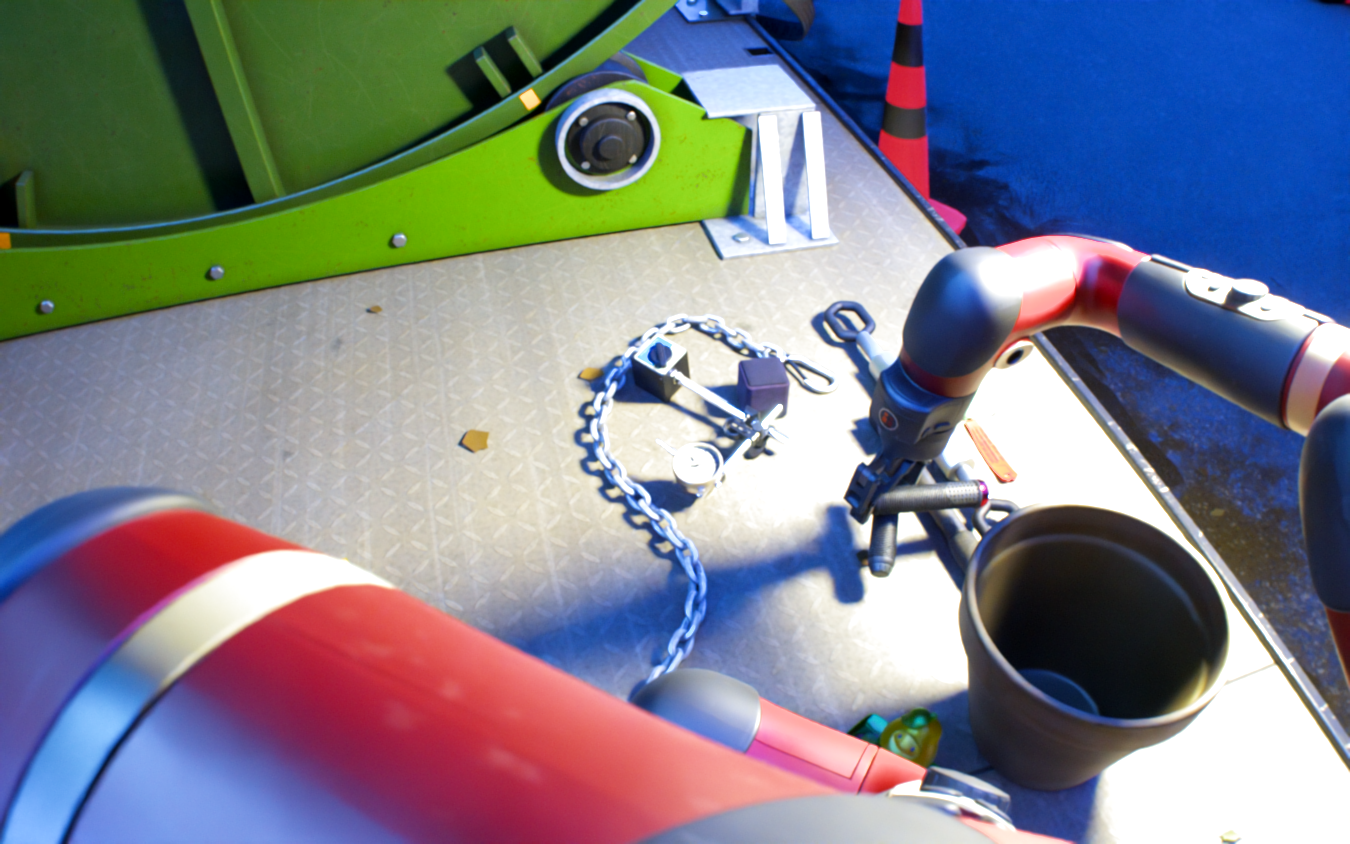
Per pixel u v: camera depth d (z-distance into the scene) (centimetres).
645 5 137.4
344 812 10.9
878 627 101.9
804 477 118.6
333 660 12.9
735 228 159.8
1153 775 87.1
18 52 120.0
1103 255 81.7
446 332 140.3
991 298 78.0
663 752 12.9
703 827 10.9
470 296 147.1
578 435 124.1
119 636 12.6
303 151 144.9
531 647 100.0
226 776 11.1
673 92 159.7
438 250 152.1
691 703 49.7
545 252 156.2
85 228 140.6
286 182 147.4
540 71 142.3
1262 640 98.1
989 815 26.1
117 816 10.8
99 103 129.3
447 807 11.1
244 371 133.9
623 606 104.1
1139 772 87.5
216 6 122.0
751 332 140.2
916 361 84.7
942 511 110.5
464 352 136.8
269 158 141.0
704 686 50.8
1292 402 64.0
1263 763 87.0
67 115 128.7
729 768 13.0
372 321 142.5
